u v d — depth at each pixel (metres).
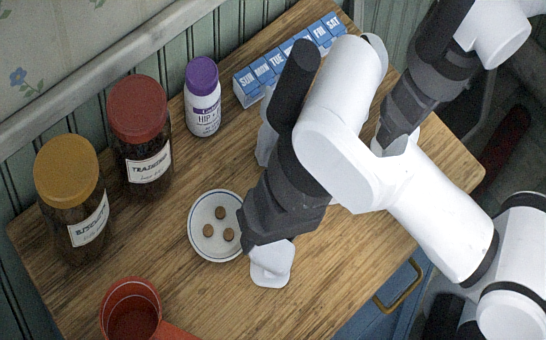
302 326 1.036
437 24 0.852
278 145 0.838
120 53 1.069
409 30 1.786
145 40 1.089
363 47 0.791
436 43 0.869
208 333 1.024
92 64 1.055
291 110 0.802
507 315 0.752
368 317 1.237
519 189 2.146
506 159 2.140
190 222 1.089
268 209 0.881
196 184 1.137
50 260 1.065
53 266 1.061
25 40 0.956
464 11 0.824
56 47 1.001
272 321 1.037
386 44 1.736
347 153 0.736
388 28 1.699
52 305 1.033
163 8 1.114
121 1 1.042
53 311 1.029
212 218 1.104
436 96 0.951
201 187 1.135
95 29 1.036
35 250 1.071
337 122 0.738
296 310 1.047
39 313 1.306
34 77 1.002
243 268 1.074
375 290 1.084
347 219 1.121
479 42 0.851
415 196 0.773
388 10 1.584
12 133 0.998
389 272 1.087
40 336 1.350
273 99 0.810
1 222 1.102
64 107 1.042
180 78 1.227
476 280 0.794
